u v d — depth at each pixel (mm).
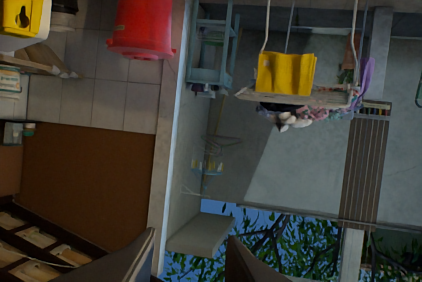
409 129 4906
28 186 4296
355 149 3833
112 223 4115
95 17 4066
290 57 2075
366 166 3818
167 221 4128
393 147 4950
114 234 4114
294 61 2072
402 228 4943
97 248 4097
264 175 5279
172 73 3913
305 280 4077
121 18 3492
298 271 6945
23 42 1767
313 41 5098
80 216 4184
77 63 4123
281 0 3890
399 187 4951
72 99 4148
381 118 3773
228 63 5325
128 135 4048
